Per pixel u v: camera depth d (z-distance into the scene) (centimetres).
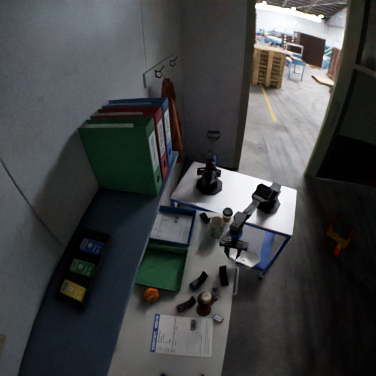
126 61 93.0
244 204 150.7
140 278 106.5
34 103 45.1
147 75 119.8
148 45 114.0
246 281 190.6
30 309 46.2
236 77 211.9
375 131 207.1
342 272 182.2
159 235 125.7
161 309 94.5
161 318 90.9
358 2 101.0
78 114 67.4
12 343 34.4
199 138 283.5
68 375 36.3
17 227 44.7
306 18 2713.4
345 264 188.4
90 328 48.6
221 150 290.9
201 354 77.3
